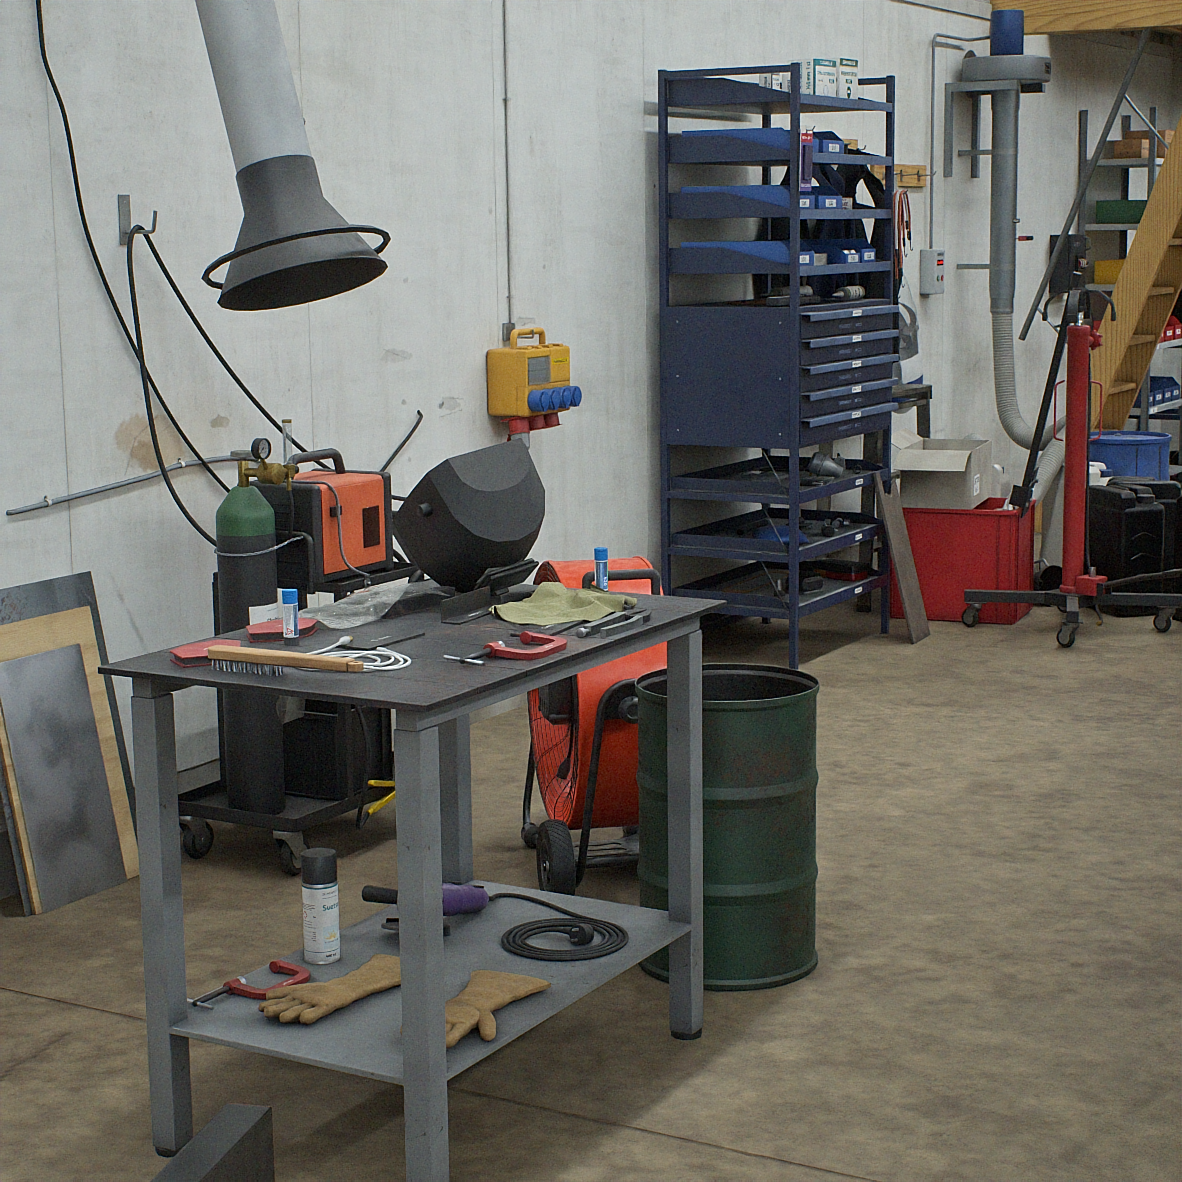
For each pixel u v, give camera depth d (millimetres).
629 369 7505
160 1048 3627
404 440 6333
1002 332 10053
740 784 4341
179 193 5433
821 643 8027
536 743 5479
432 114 6365
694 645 4031
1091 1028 4181
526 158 6830
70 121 5086
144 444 5388
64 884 5031
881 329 8029
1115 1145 3652
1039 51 10954
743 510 8369
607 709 4877
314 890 3883
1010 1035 4150
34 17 4963
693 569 8037
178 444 5498
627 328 7472
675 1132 3728
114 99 5208
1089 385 8076
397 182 6238
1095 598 8157
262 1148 3013
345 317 6069
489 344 6722
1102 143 10311
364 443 6190
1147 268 10288
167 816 3568
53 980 4524
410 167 6288
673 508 7864
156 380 5409
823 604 7649
